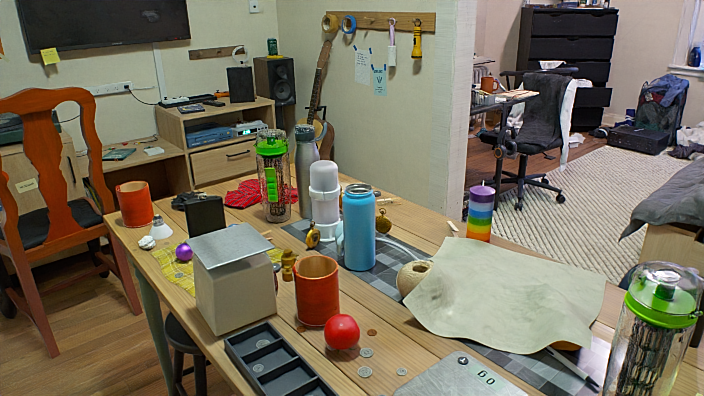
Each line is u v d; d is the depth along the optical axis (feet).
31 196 7.268
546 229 9.270
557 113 9.962
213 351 2.722
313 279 2.770
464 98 7.811
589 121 15.257
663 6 14.177
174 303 3.164
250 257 2.914
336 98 10.019
